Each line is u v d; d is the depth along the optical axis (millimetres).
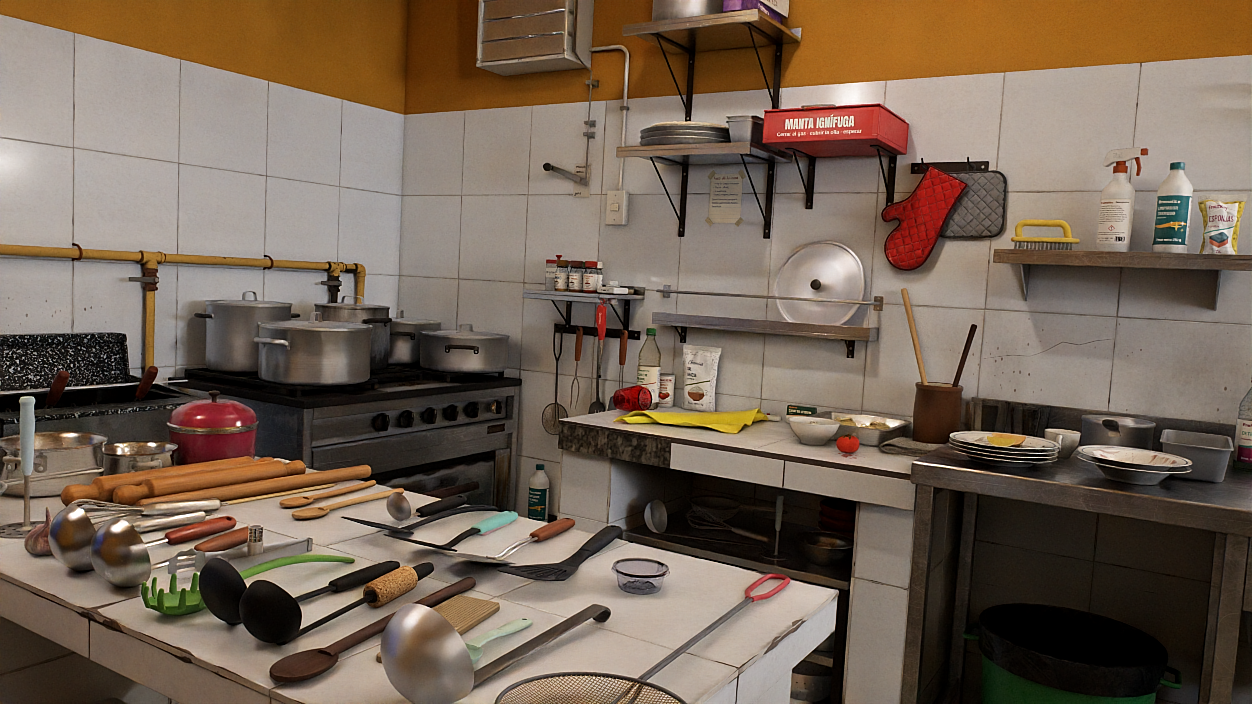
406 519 1506
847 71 2791
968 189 2598
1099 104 2430
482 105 3559
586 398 3343
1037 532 2549
